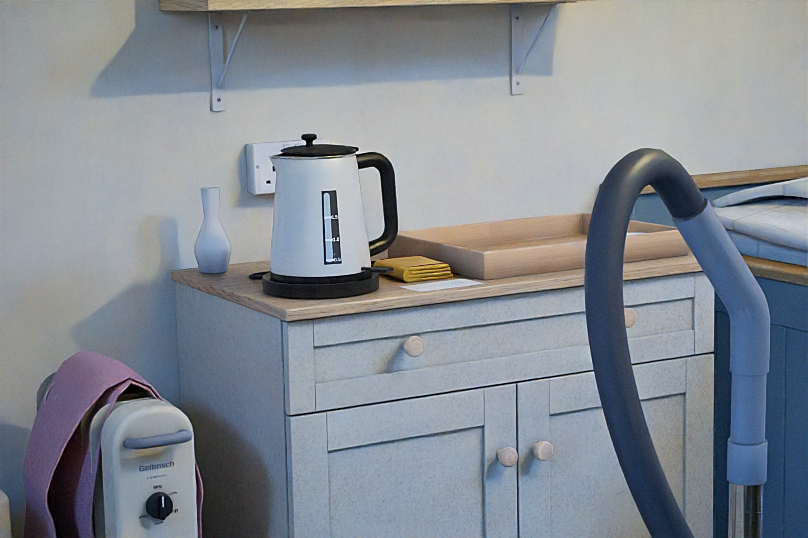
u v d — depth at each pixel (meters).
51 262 2.819
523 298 2.727
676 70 3.388
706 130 3.443
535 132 3.246
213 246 2.833
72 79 2.797
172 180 2.903
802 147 3.571
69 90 2.797
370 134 3.075
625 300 2.826
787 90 3.531
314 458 2.580
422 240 2.873
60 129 2.798
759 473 1.678
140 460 2.443
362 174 3.078
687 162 3.430
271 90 2.971
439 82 3.131
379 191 3.099
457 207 3.184
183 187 2.915
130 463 2.436
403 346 2.627
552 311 2.758
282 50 2.971
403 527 2.681
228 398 2.748
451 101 3.148
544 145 3.259
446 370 2.674
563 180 3.291
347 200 2.607
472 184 3.193
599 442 2.845
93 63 2.811
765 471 1.685
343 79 3.035
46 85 2.777
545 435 2.782
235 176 2.959
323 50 3.009
